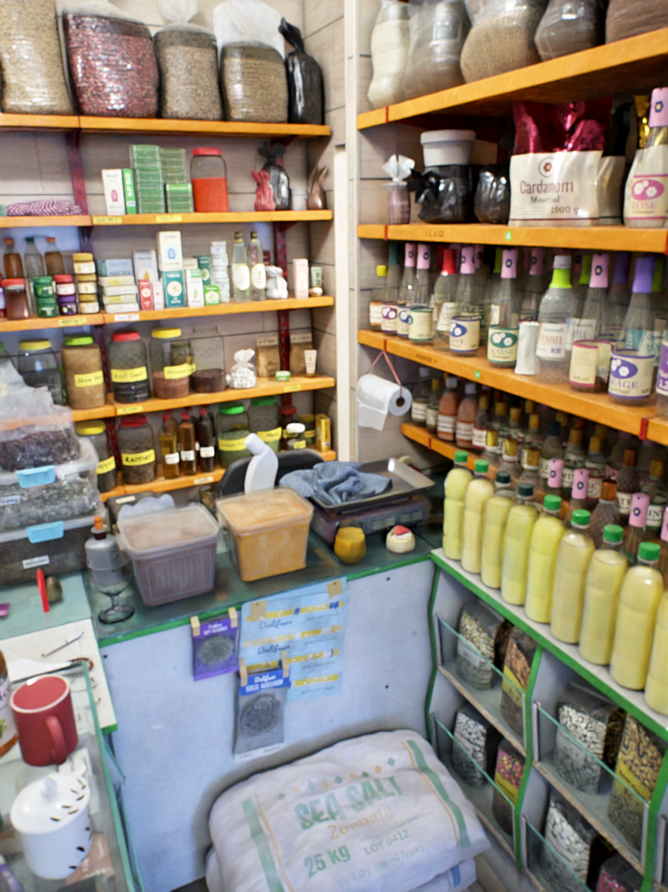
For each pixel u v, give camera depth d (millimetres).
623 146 1457
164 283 2815
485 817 1895
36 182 2734
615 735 1557
